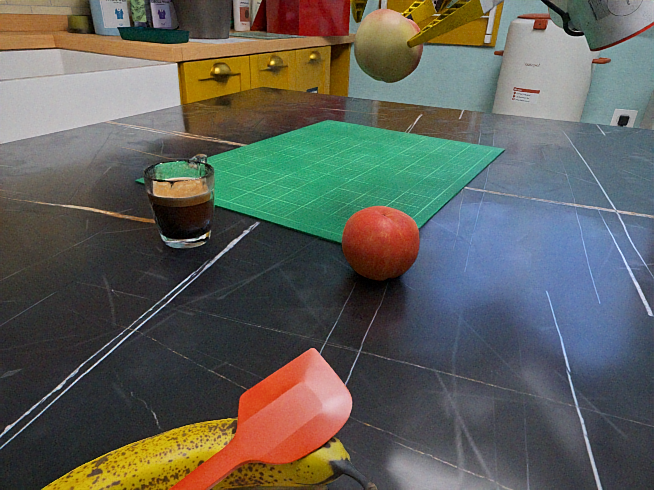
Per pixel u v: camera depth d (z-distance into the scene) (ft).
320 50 7.046
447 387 1.227
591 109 6.934
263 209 2.215
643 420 1.160
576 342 1.419
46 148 2.970
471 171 2.859
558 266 1.840
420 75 7.794
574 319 1.525
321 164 2.878
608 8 1.856
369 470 1.001
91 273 1.666
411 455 1.038
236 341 1.360
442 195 2.472
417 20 1.964
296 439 0.869
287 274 1.708
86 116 3.750
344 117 4.164
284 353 1.321
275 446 0.858
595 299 1.637
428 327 1.455
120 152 2.964
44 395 1.158
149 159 2.862
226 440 0.886
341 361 1.300
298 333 1.404
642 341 1.438
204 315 1.467
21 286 1.578
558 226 2.186
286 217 2.142
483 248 1.955
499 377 1.269
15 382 1.194
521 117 4.420
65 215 2.092
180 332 1.389
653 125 5.767
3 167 2.620
